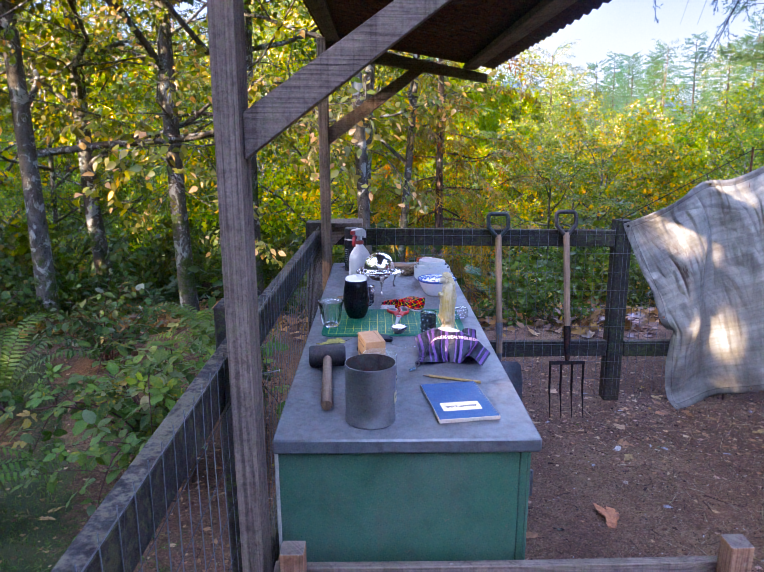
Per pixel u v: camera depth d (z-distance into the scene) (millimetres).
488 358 1733
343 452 1276
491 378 1589
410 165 5957
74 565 595
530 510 2498
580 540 2306
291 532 1340
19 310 5061
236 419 1163
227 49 1018
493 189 6537
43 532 2357
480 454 1301
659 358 4193
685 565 1226
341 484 1315
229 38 1014
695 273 3281
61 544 2287
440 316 1883
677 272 3352
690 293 3293
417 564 1231
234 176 1064
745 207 3234
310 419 1365
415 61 2881
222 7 1003
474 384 1528
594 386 3735
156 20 5000
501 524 1338
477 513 1332
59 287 5501
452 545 1349
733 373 3433
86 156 6271
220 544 2298
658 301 3403
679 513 2462
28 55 5045
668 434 3122
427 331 1772
